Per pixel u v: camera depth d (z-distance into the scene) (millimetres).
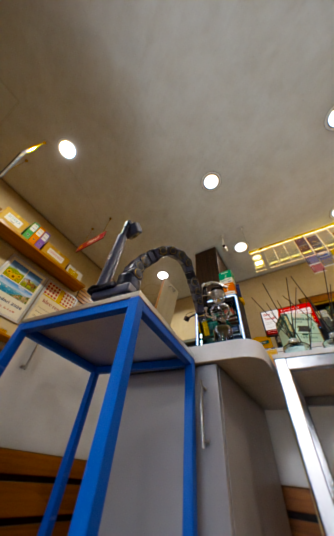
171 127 2250
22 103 2222
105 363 791
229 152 2367
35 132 2408
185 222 3069
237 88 1979
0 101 2226
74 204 3029
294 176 2483
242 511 498
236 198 2740
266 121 2136
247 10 1649
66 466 613
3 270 2479
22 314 2492
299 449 903
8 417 859
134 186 2754
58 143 2461
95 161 2575
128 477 600
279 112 2076
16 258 2657
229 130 2220
